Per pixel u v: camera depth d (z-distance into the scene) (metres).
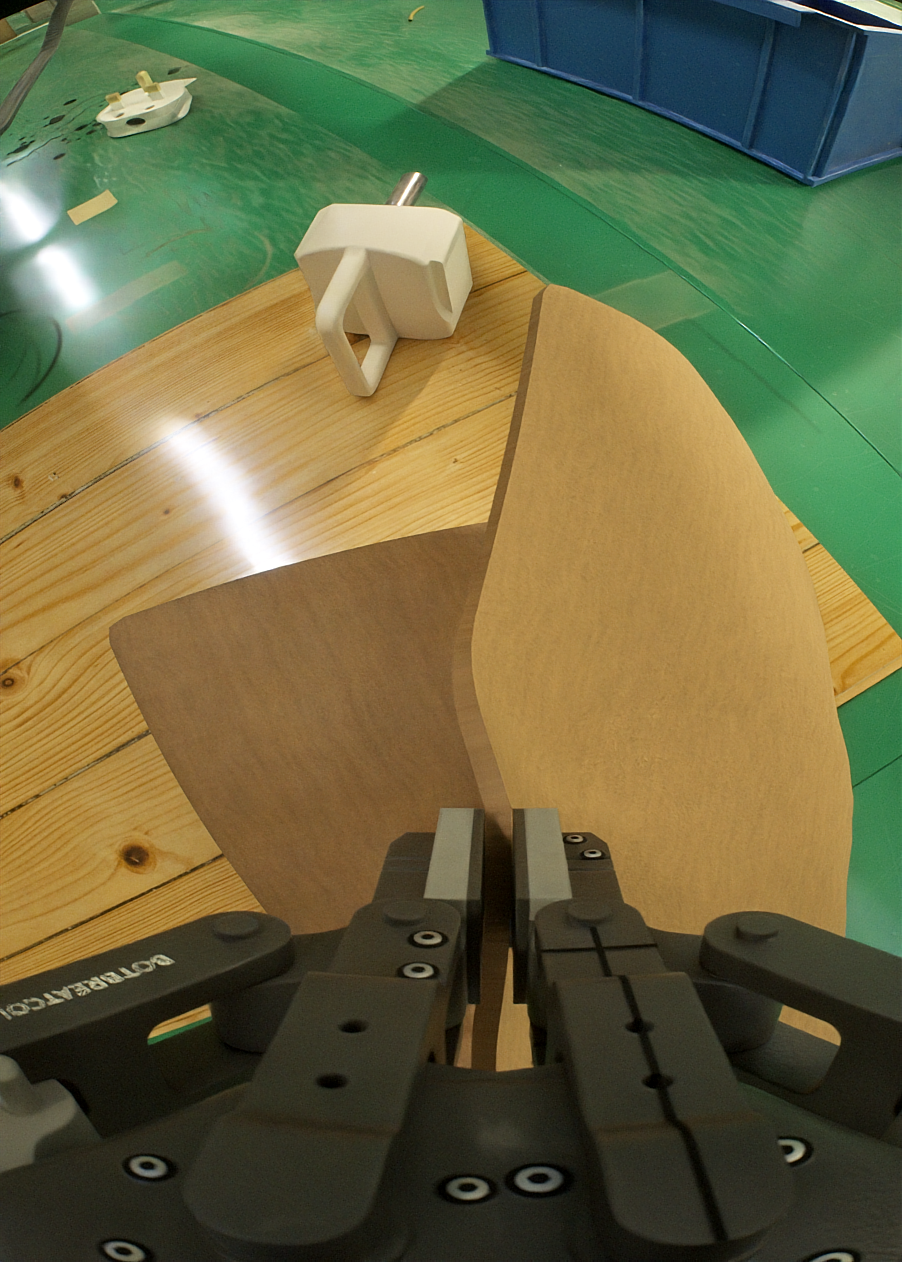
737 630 0.187
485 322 0.272
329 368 0.273
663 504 0.182
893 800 0.242
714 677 0.182
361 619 0.209
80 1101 0.070
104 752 0.258
